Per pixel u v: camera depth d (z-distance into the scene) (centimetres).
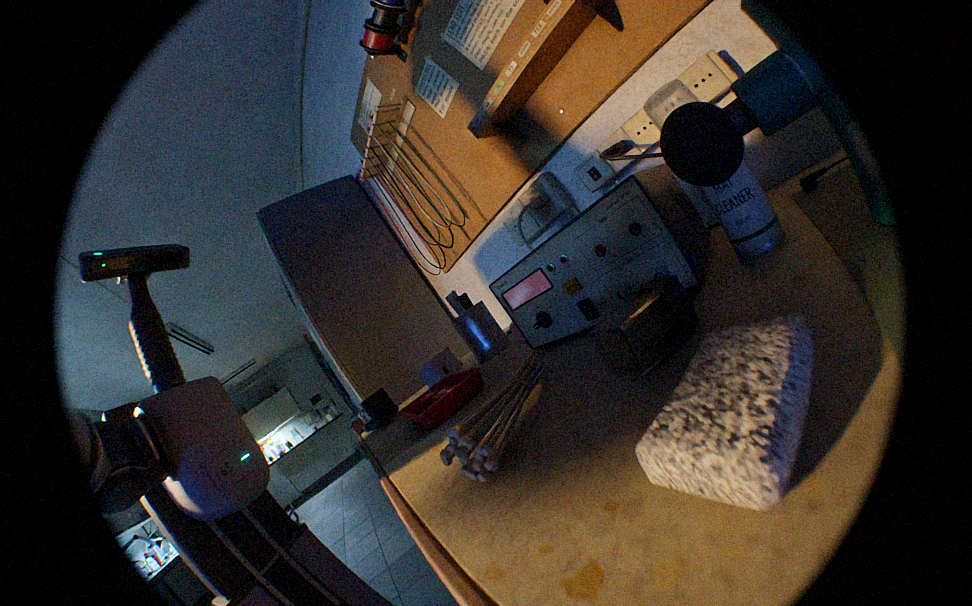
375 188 104.4
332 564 44.5
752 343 7.8
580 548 7.9
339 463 490.4
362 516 228.4
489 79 46.7
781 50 5.9
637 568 5.8
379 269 103.0
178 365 32.8
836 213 10.3
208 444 28.1
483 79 47.5
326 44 74.8
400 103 66.9
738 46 18.7
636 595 5.0
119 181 70.4
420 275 113.9
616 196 20.7
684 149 12.3
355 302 95.5
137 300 28.9
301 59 89.9
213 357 315.7
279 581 32.9
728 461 5.2
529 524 10.6
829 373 5.6
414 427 41.8
